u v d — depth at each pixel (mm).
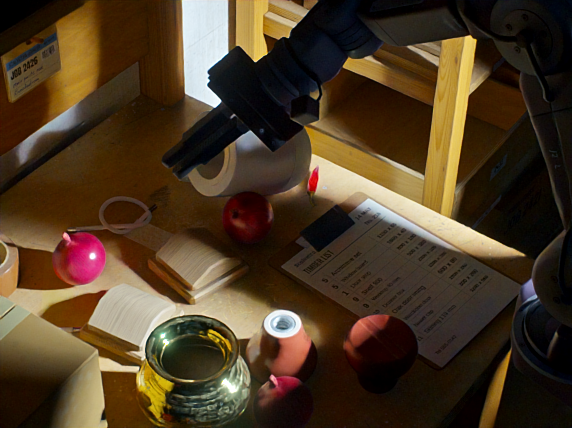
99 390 1533
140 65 2158
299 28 1363
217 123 1412
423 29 1277
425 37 1289
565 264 1281
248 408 1685
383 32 1315
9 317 1523
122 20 2020
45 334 1505
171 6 2049
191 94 2383
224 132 1421
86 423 1536
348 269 1882
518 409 2849
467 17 1213
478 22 1207
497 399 2086
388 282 1864
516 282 1873
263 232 1889
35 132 2036
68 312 1807
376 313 1816
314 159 2081
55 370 1463
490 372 1781
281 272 1877
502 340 1788
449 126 2179
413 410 1689
